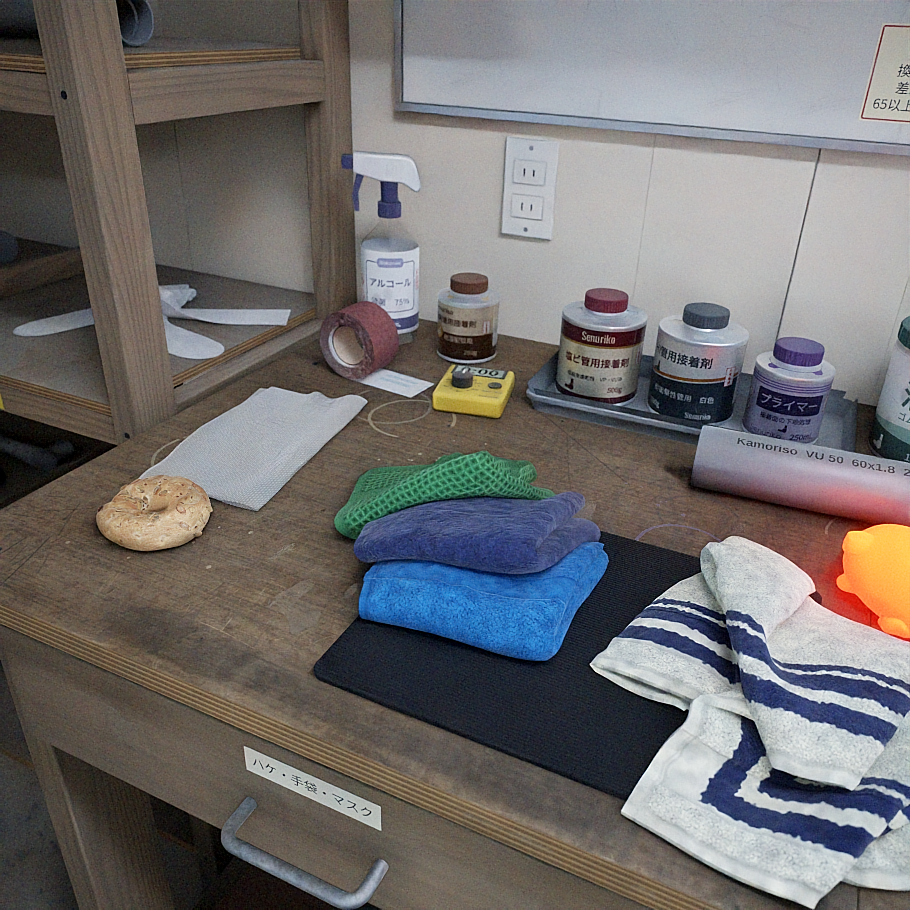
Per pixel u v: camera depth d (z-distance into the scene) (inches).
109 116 29.42
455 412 35.90
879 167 34.08
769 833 17.30
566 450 33.27
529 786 18.76
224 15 44.06
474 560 22.99
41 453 55.48
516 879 19.62
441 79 40.05
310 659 22.18
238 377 39.69
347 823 21.75
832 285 36.78
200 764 23.76
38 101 29.23
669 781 18.65
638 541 27.40
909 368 31.38
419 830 20.48
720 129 35.69
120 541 25.74
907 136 32.87
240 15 43.65
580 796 18.58
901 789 17.24
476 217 42.76
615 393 36.29
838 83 33.11
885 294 36.01
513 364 41.19
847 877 16.84
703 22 34.24
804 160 35.15
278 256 49.34
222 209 49.64
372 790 20.62
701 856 17.09
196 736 23.19
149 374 34.16
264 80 36.48
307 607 24.09
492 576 23.44
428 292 45.92
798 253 36.82
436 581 22.95
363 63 41.84
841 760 17.66
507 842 18.41
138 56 31.75
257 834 24.07
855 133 33.59
